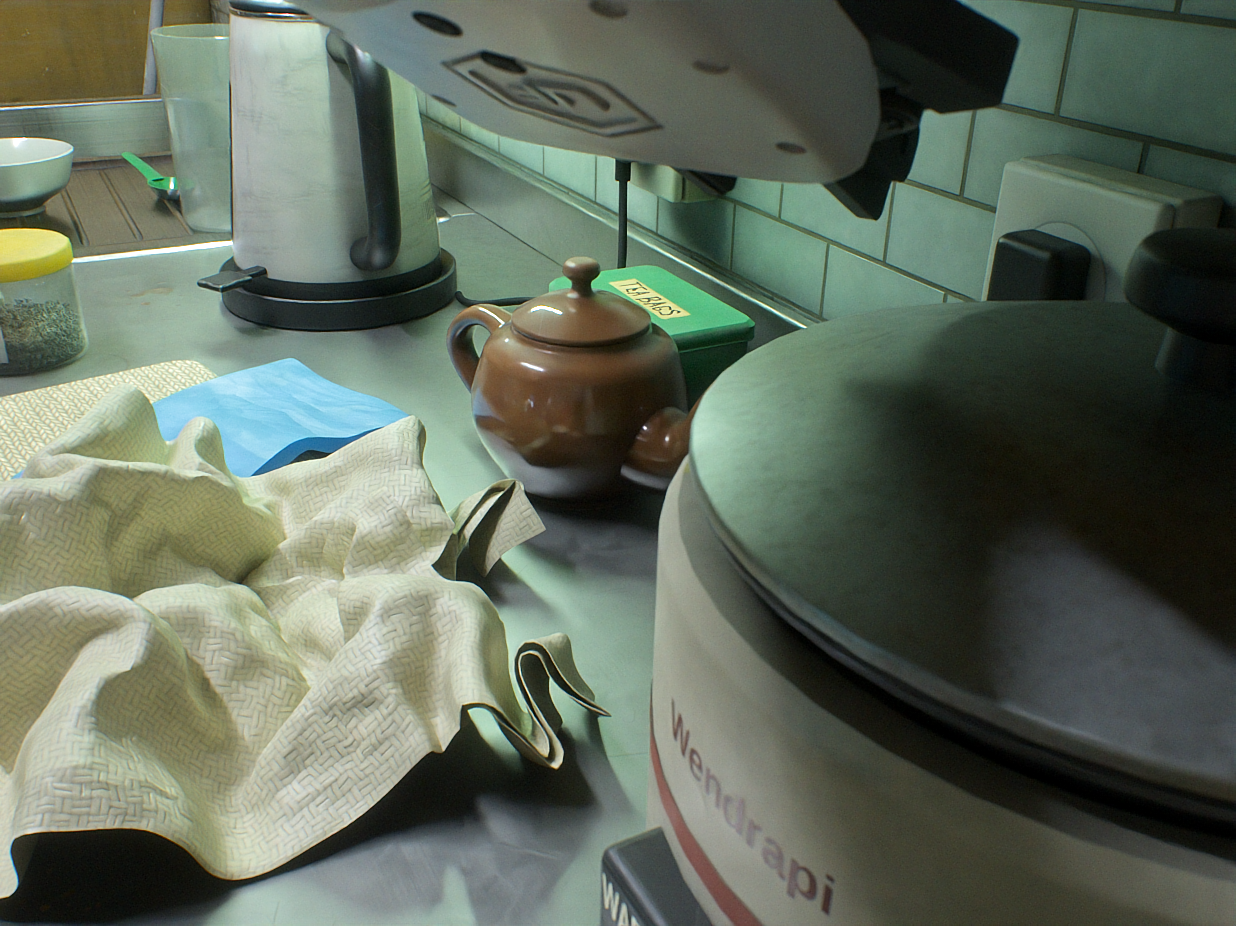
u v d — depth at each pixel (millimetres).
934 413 243
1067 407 240
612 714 461
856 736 203
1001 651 191
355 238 824
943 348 273
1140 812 191
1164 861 178
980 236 573
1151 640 188
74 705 370
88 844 393
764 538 226
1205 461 220
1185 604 192
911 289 624
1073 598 196
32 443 652
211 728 414
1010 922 190
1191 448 224
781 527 227
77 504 437
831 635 205
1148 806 190
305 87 782
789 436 254
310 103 786
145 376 742
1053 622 193
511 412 573
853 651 201
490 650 418
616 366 567
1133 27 475
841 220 665
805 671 218
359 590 434
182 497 475
